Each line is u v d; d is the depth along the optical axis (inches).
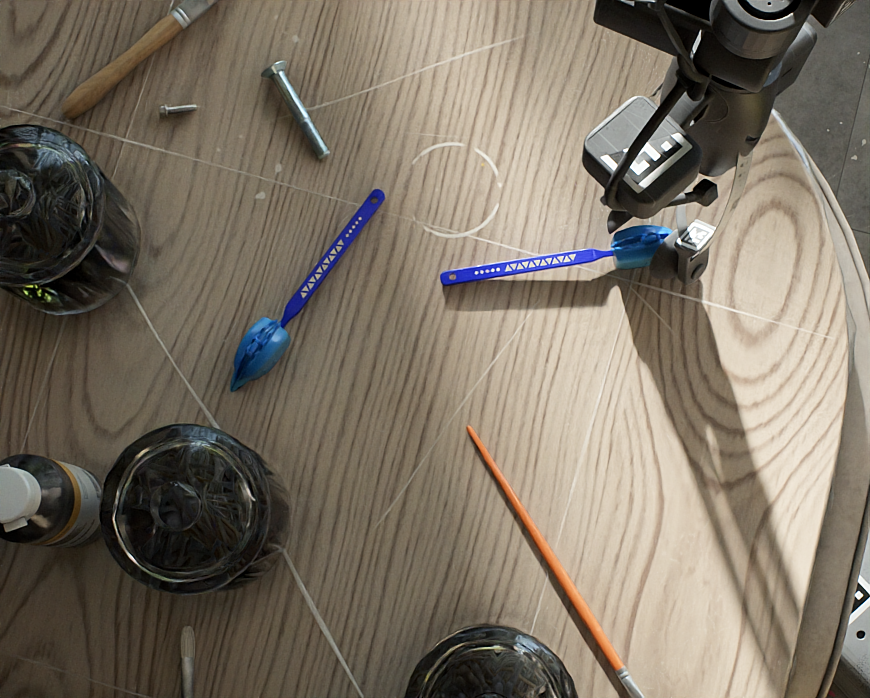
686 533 40.41
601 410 40.92
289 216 41.93
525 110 42.14
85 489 38.00
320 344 41.41
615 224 40.24
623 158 32.44
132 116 42.45
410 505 40.74
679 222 38.98
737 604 40.12
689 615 40.12
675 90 31.60
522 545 40.50
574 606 39.99
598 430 40.85
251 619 40.45
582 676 39.99
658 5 29.35
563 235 41.62
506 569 40.43
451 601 40.36
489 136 42.06
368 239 41.77
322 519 40.76
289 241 41.83
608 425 40.87
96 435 41.25
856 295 42.50
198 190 42.11
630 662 40.00
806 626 41.22
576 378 41.07
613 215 40.33
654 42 31.07
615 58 42.27
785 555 40.26
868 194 71.57
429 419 41.05
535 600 40.29
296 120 41.92
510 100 42.19
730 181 41.68
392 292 41.55
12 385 41.51
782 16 28.62
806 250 41.35
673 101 31.70
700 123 34.02
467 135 42.07
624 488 40.62
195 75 42.57
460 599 40.36
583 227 41.63
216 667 40.31
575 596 39.95
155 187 42.15
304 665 40.24
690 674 39.90
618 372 41.05
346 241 41.45
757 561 40.26
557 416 40.94
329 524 40.74
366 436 41.04
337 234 41.81
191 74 42.58
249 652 40.33
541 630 40.18
